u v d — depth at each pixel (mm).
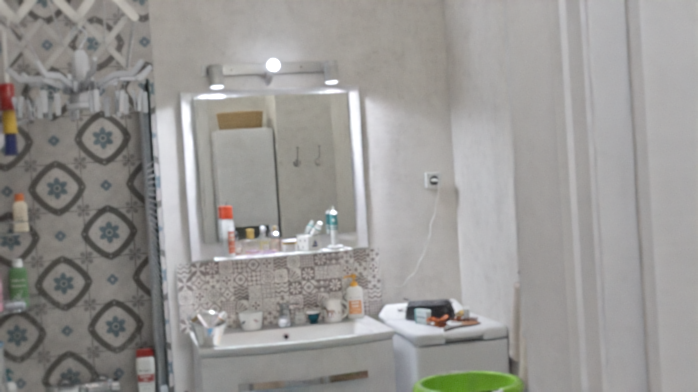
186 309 4414
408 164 4646
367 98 4601
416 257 4657
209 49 4439
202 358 3979
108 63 4335
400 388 4293
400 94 4636
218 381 3975
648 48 1350
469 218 4540
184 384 4421
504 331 4111
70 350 4305
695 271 1359
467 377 3713
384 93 4619
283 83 4514
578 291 1471
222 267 4448
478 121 4349
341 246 4476
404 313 4526
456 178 4674
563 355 1731
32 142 4266
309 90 4520
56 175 4289
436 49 4674
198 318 4041
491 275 4320
